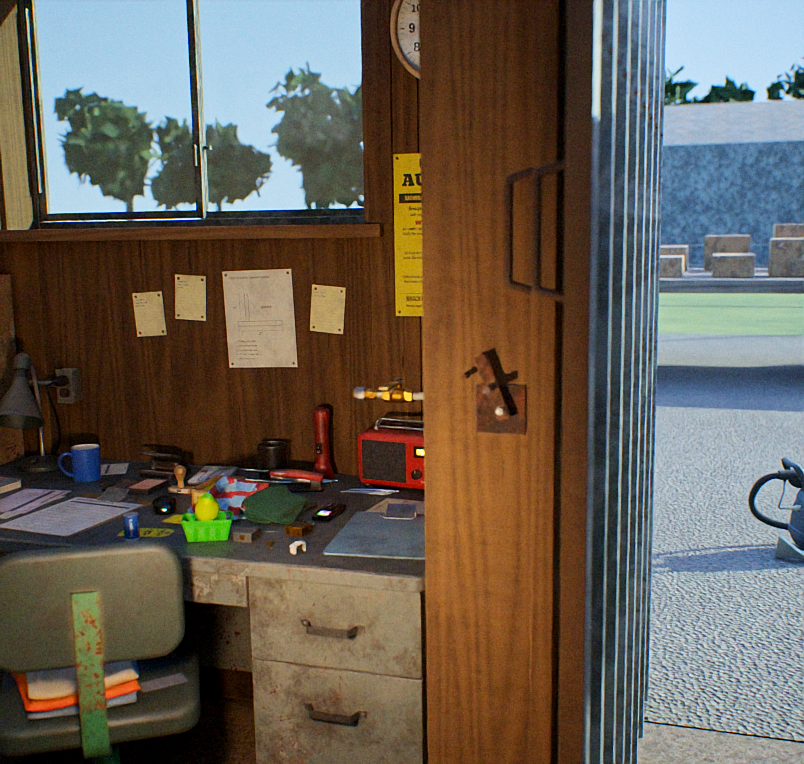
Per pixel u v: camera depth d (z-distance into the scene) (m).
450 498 1.802
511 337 1.720
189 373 2.912
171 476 2.762
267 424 2.861
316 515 2.348
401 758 2.064
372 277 2.693
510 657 1.816
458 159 1.698
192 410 2.928
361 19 2.589
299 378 2.807
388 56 2.567
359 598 2.033
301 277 2.756
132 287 2.923
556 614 1.668
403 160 2.614
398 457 2.580
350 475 2.790
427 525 1.824
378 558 2.078
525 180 1.670
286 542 2.194
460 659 1.847
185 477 2.792
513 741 1.841
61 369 2.996
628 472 1.945
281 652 2.110
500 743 1.850
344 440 2.796
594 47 1.339
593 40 1.334
